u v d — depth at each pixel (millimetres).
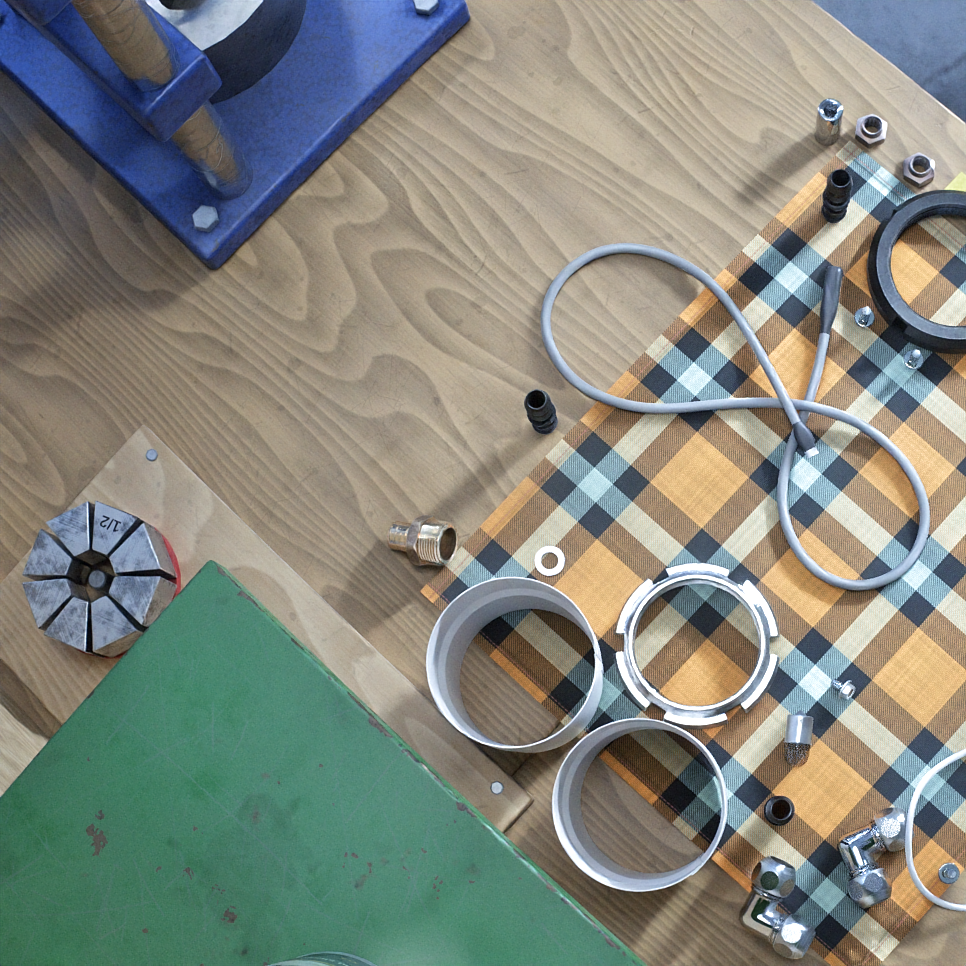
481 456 1020
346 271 1038
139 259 1039
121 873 605
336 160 1050
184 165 1023
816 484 1016
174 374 1027
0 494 1014
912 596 1006
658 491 1014
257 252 1040
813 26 1067
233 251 1034
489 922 605
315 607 991
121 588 949
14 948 600
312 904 605
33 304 1034
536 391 967
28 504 1013
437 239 1042
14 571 992
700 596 1005
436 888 606
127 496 1000
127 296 1035
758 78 1061
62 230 1042
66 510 999
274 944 602
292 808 610
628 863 983
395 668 993
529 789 989
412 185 1047
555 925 605
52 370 1027
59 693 981
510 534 1009
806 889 978
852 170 1047
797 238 1040
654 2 1069
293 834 609
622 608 999
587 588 1005
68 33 862
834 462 1018
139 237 1041
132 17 784
